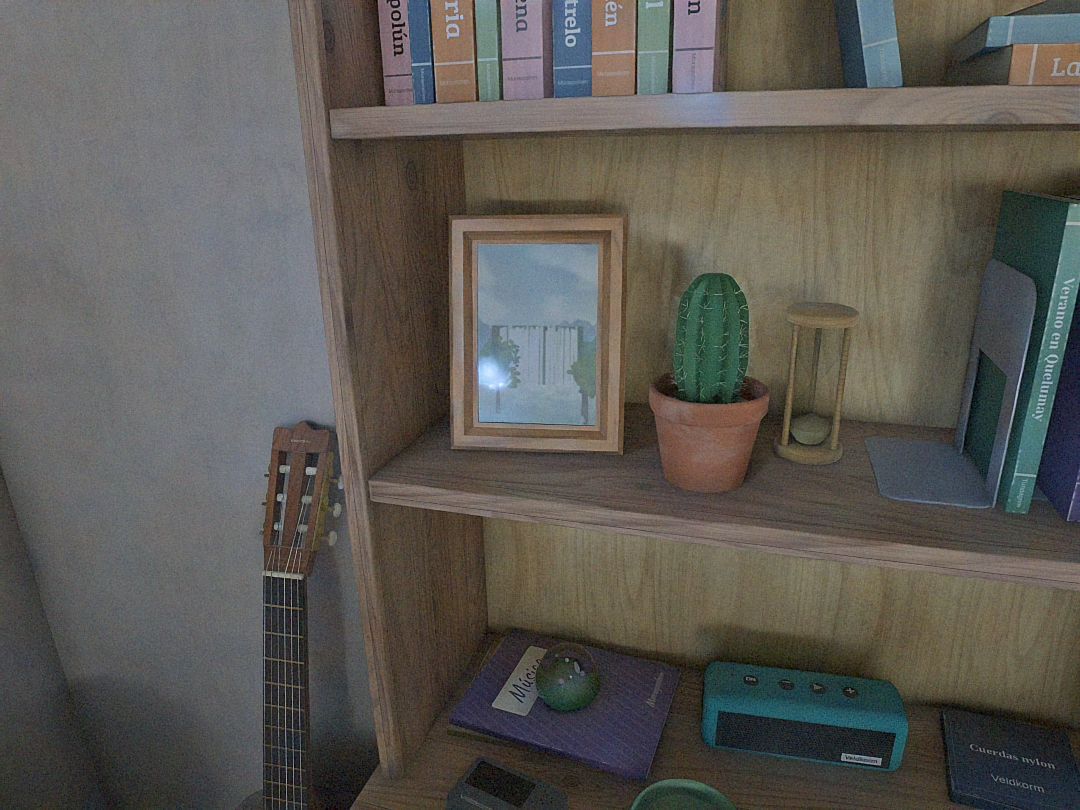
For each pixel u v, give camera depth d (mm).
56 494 1095
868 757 665
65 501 1094
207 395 937
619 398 601
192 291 890
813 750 676
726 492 547
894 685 761
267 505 870
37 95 864
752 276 669
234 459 959
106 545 1098
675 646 826
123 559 1097
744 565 767
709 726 697
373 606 617
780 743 682
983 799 628
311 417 898
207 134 812
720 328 509
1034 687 715
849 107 397
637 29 476
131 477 1031
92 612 1165
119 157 858
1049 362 460
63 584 1165
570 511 535
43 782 1220
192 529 1028
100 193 883
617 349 595
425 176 637
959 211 601
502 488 562
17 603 1157
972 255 608
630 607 827
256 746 1150
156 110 821
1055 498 503
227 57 773
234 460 960
